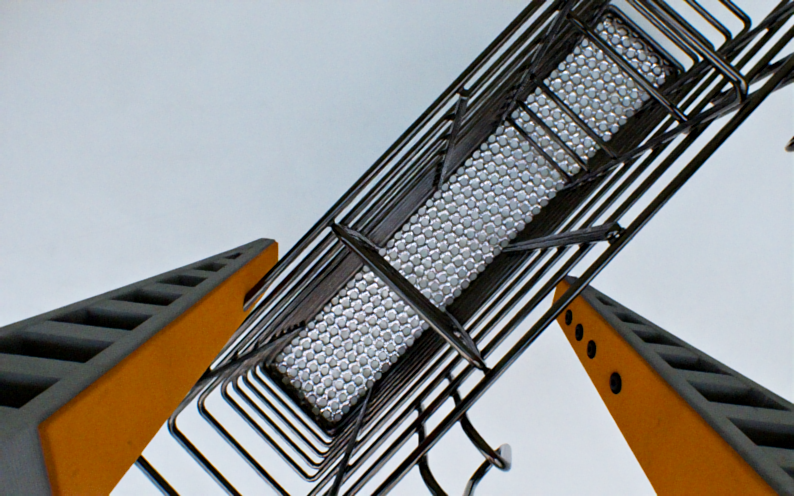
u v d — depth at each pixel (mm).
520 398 201
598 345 86
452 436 201
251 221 209
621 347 77
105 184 212
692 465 57
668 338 80
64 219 212
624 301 202
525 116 208
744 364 199
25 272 211
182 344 67
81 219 212
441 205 207
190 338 70
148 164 212
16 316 210
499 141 208
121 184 212
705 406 58
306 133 211
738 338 200
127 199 211
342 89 211
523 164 207
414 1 212
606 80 208
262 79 212
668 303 202
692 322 201
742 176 204
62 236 211
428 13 212
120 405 53
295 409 204
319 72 212
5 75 216
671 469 60
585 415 200
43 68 216
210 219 210
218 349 81
